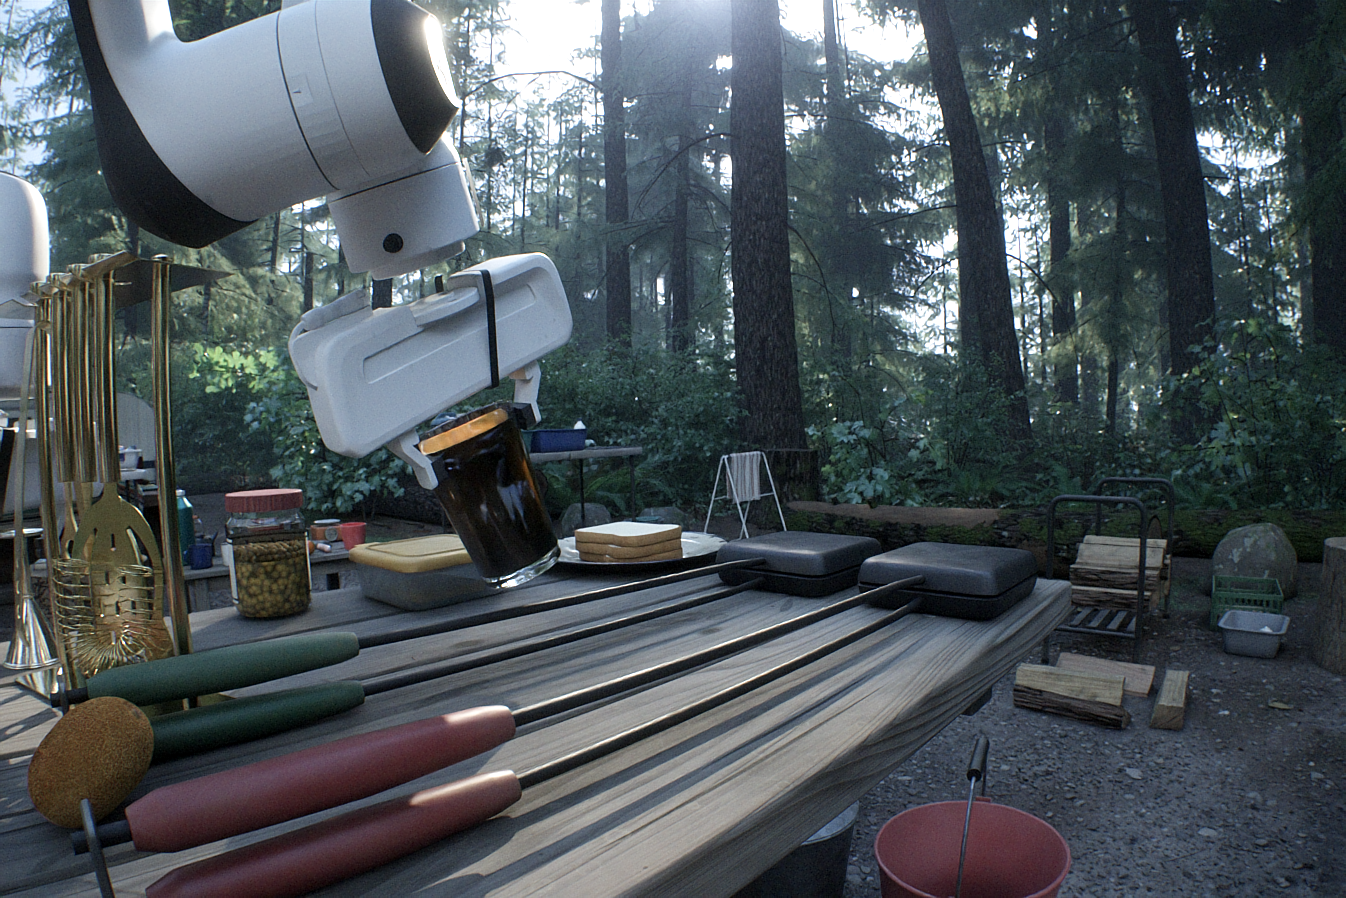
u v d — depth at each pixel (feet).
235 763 1.131
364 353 1.353
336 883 0.820
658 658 1.797
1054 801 5.269
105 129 0.857
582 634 1.867
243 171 0.969
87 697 1.003
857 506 16.974
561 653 1.843
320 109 0.953
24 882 0.703
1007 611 2.089
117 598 1.225
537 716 1.068
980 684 1.730
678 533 3.100
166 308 1.211
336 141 0.996
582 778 1.156
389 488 25.398
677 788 1.122
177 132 0.896
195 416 39.728
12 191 1.404
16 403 22.942
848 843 3.850
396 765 0.864
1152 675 7.257
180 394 40.175
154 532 14.278
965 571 2.013
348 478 29.520
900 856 3.705
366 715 1.395
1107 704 6.486
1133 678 7.351
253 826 0.725
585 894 0.836
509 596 2.484
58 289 1.216
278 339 65.572
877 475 20.825
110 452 1.215
